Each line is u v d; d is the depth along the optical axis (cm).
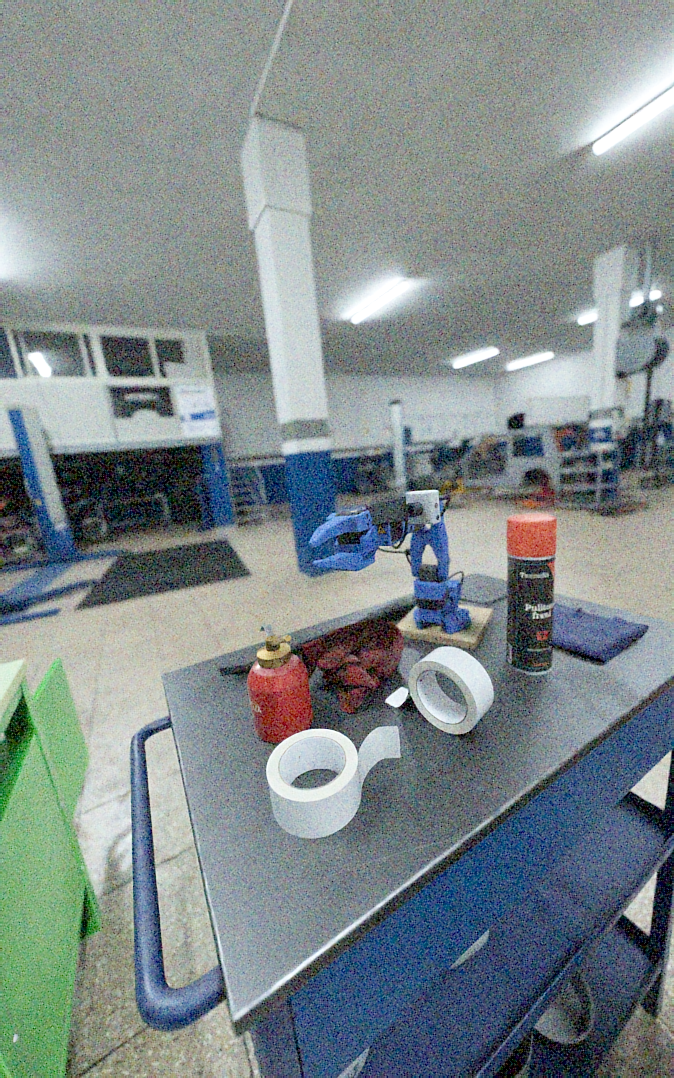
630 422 1219.9
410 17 247.8
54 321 636.3
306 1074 29.6
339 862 32.7
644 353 579.6
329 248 506.4
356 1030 31.8
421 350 1059.7
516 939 58.9
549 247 563.3
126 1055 84.5
